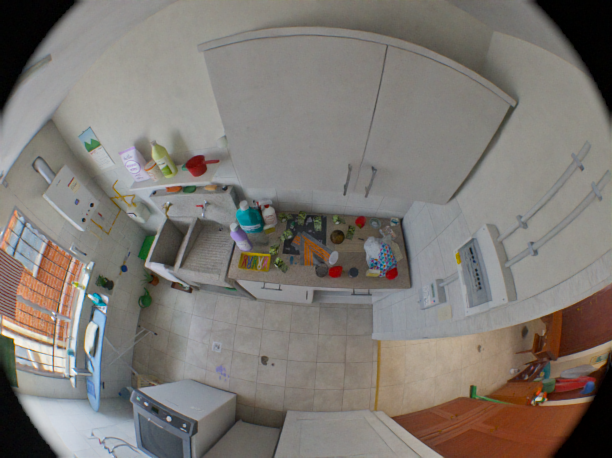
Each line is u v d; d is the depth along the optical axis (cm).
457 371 140.2
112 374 100.4
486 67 29.5
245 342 172.1
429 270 95.5
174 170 94.3
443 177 62.0
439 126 43.9
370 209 132.6
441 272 83.4
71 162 67.5
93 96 38.6
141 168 87.6
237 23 35.6
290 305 193.3
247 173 72.4
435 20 24.0
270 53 32.2
